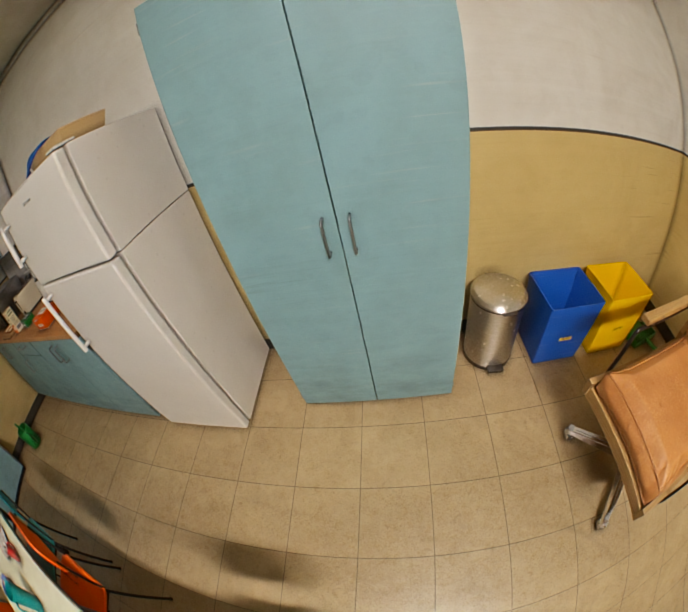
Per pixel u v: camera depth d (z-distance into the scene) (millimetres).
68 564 554
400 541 1014
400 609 778
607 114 842
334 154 720
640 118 780
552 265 1429
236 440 1543
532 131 992
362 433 1452
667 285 1210
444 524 1026
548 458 1097
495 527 951
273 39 526
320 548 1047
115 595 752
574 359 1432
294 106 640
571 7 544
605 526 693
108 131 751
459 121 633
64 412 1893
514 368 1514
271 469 1382
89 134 669
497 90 909
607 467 935
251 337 1758
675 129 698
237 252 944
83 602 392
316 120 662
